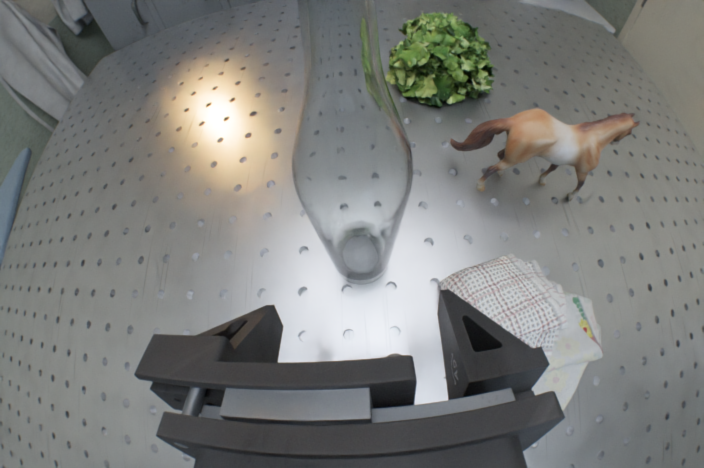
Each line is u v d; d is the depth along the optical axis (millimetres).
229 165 397
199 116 447
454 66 369
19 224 389
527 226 342
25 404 238
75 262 344
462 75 376
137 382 276
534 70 477
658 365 251
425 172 378
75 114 522
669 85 588
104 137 458
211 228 356
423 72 404
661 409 225
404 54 383
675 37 479
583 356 245
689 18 385
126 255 346
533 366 84
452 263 327
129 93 513
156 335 79
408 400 72
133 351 292
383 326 302
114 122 474
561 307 247
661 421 218
